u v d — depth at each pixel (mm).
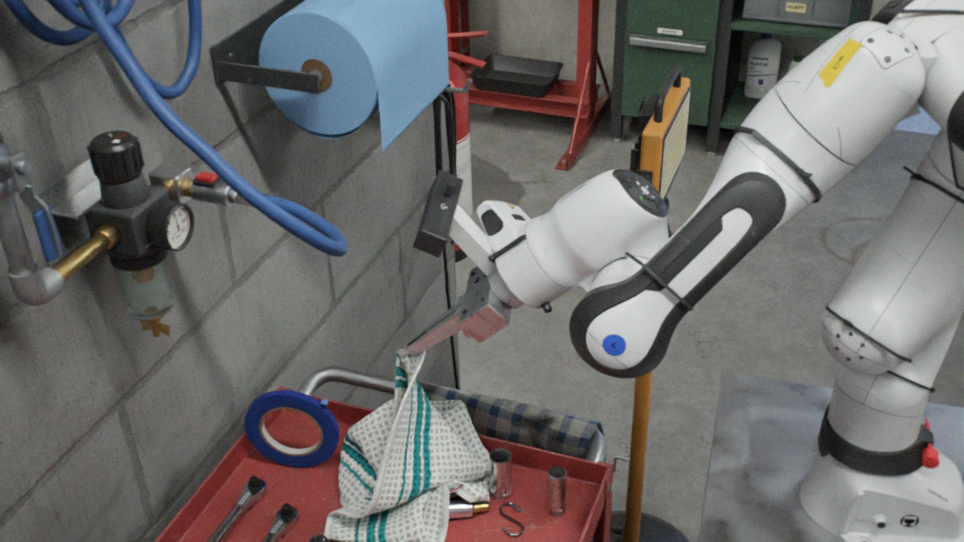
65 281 1116
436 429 1331
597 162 3863
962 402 2734
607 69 4309
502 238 1171
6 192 915
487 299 1172
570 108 3973
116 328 1206
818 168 1004
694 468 2551
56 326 1111
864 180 3718
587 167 3832
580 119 3992
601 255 1122
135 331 1241
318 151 1590
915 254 1151
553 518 1331
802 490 1445
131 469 1284
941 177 1108
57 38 983
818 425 1568
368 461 1348
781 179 1003
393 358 2022
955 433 1549
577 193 1126
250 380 1519
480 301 1182
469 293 1220
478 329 1185
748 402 1613
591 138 4025
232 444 1501
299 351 1655
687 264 1021
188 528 1325
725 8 3583
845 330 1178
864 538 1376
